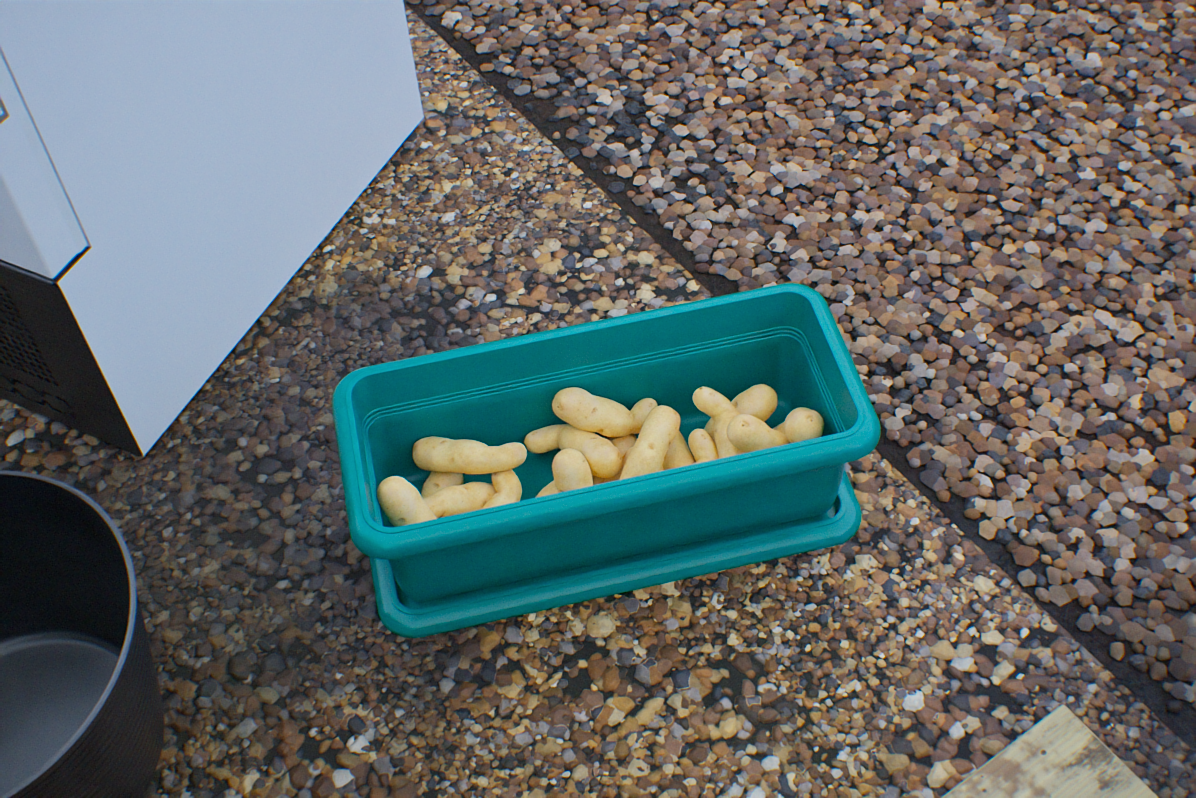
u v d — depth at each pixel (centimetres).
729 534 144.6
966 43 192.5
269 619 142.2
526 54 194.8
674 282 168.3
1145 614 138.3
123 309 143.0
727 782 129.9
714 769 130.7
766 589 142.2
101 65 128.8
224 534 148.7
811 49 193.9
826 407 143.2
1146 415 153.7
